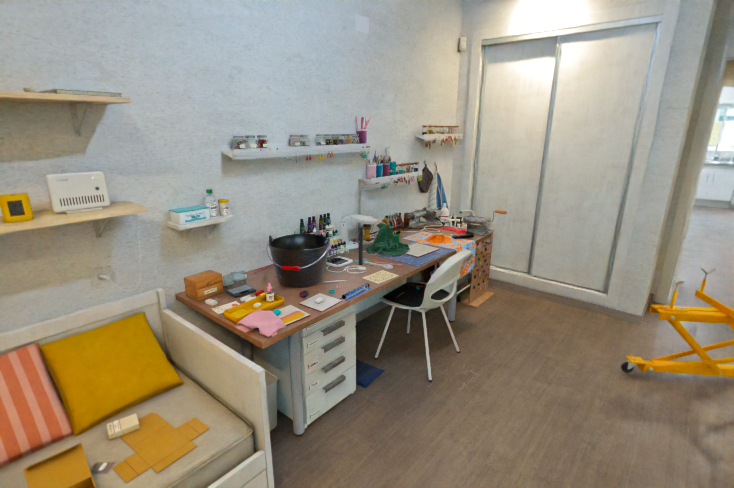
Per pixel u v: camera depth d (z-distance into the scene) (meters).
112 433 1.478
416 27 3.189
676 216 3.477
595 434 2.117
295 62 2.363
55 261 1.642
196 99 1.957
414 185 3.610
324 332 2.051
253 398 1.548
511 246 3.937
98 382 1.589
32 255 1.580
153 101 1.810
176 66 1.857
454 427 2.163
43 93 1.329
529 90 3.512
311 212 2.695
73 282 1.705
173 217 1.912
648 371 2.665
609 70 3.076
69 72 1.559
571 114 3.310
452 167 4.093
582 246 3.483
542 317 3.416
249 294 2.049
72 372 1.573
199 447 1.452
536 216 3.682
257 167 2.300
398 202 3.467
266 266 2.459
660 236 3.253
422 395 2.420
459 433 2.121
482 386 2.505
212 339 1.693
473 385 2.515
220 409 1.661
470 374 2.626
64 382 1.553
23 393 1.452
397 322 3.321
